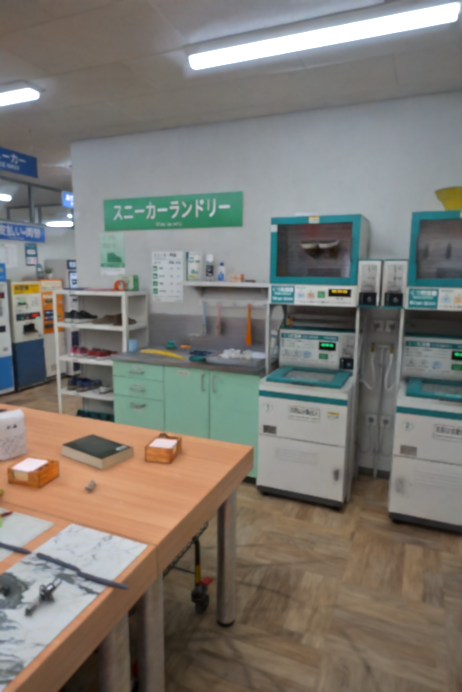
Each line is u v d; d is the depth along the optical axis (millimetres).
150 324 3934
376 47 2273
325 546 2500
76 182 4024
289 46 2135
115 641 1155
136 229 3842
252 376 3039
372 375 3253
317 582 2211
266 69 2532
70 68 2538
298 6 1925
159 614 1336
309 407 2803
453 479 2530
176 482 1556
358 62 2439
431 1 1847
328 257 3141
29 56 2398
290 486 2933
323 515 2816
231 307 3610
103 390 3888
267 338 3033
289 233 3223
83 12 1983
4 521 1306
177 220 3676
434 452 2550
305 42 2100
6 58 2423
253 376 3036
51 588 989
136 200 3800
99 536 1235
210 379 3169
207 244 3612
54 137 3877
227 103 3054
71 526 1282
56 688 883
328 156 3151
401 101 2924
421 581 2224
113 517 1334
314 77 2632
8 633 905
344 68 2512
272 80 2678
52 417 2225
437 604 2071
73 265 6152
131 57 2400
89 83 2741
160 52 2343
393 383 3204
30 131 3677
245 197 3431
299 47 2135
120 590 1060
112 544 1199
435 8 1871
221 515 1845
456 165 2856
